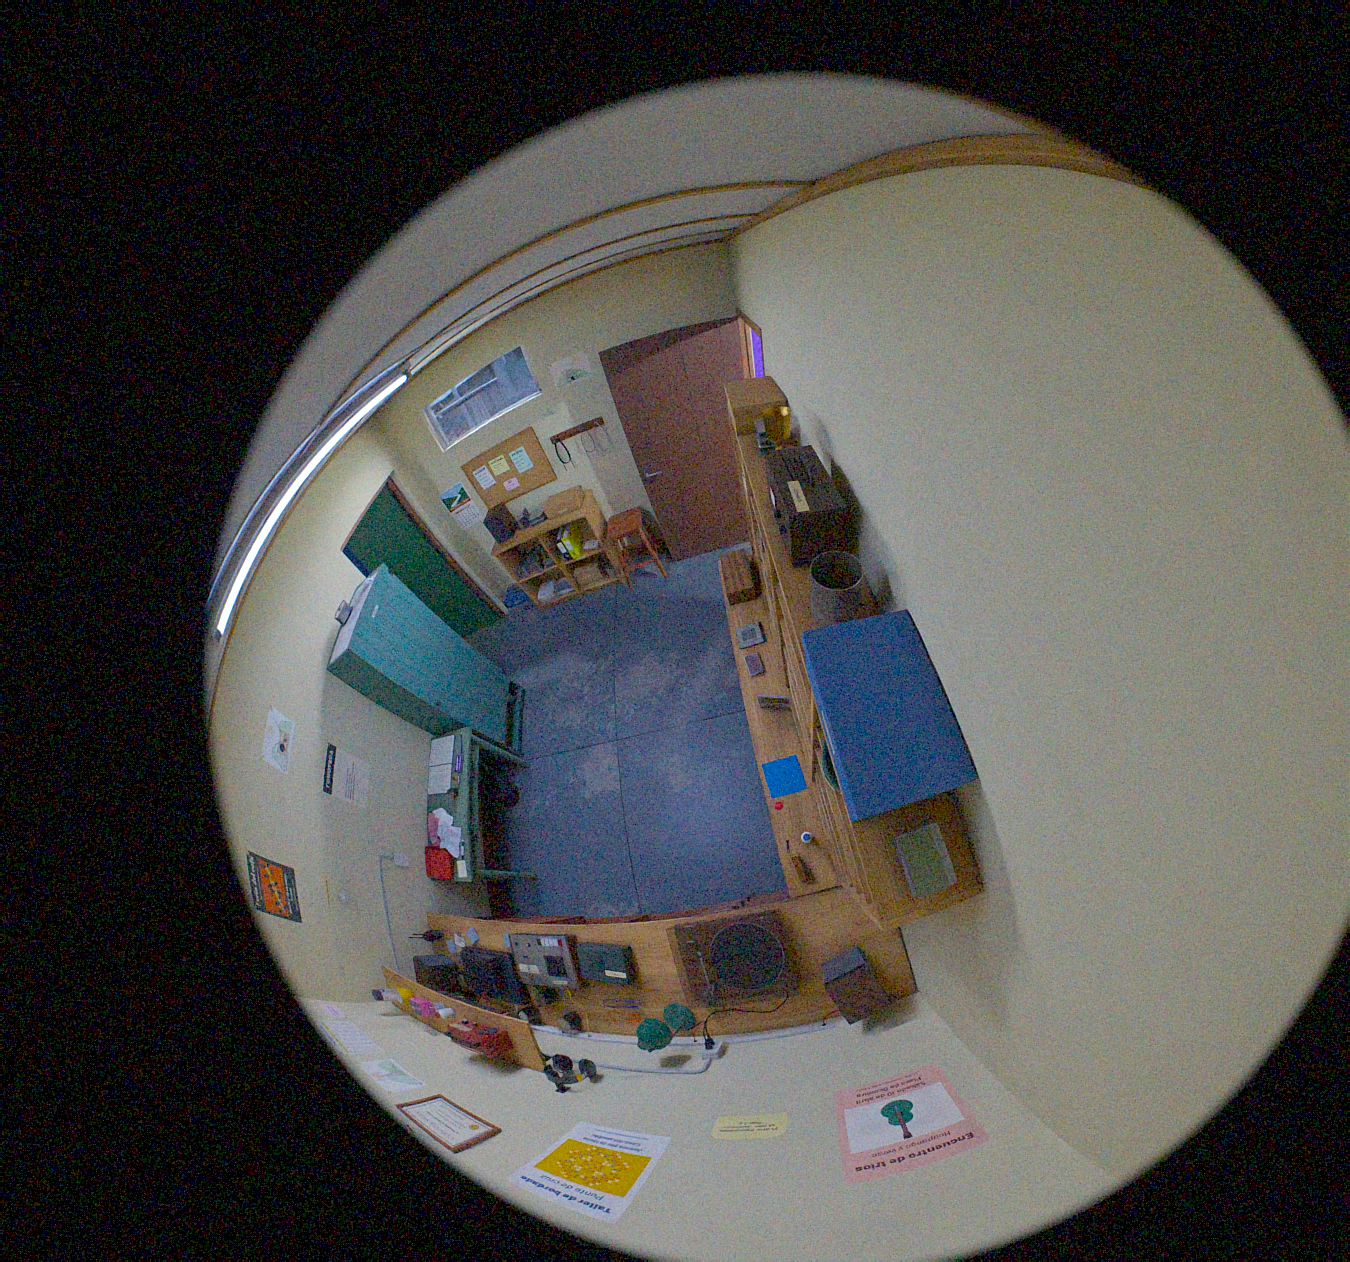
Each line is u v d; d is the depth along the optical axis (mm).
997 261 149
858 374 514
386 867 954
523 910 1878
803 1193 179
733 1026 1072
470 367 1134
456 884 1507
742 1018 1093
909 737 535
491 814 2177
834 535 761
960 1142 253
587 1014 1031
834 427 723
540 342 1283
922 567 541
